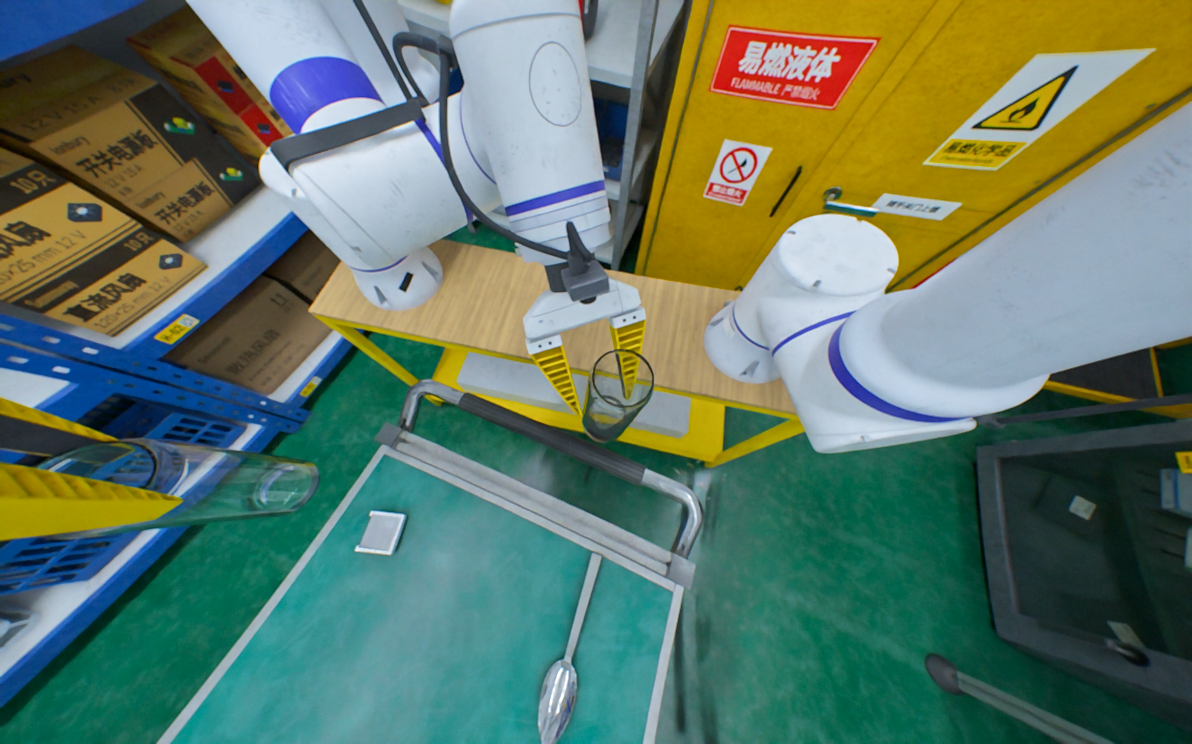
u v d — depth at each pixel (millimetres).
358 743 410
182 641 1219
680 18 1173
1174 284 242
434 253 908
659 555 463
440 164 335
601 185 305
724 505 1335
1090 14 707
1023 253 279
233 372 1271
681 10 1141
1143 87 757
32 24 793
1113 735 1139
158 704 1168
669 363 772
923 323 349
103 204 927
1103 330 275
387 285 779
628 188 1288
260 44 293
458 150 339
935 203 959
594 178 294
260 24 289
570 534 481
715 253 1311
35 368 901
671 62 1276
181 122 1066
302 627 450
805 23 779
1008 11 716
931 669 1157
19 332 869
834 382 450
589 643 434
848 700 1131
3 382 959
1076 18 711
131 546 1218
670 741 1090
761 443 951
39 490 216
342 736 412
